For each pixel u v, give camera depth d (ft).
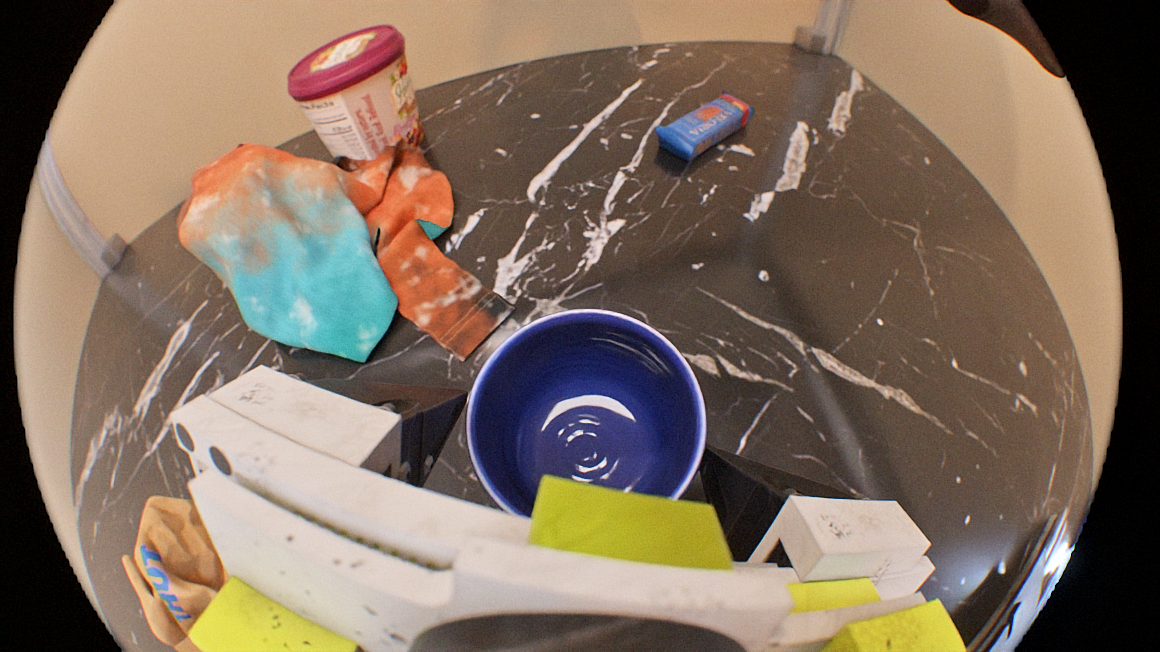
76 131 0.470
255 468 0.164
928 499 0.524
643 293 0.799
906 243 0.846
